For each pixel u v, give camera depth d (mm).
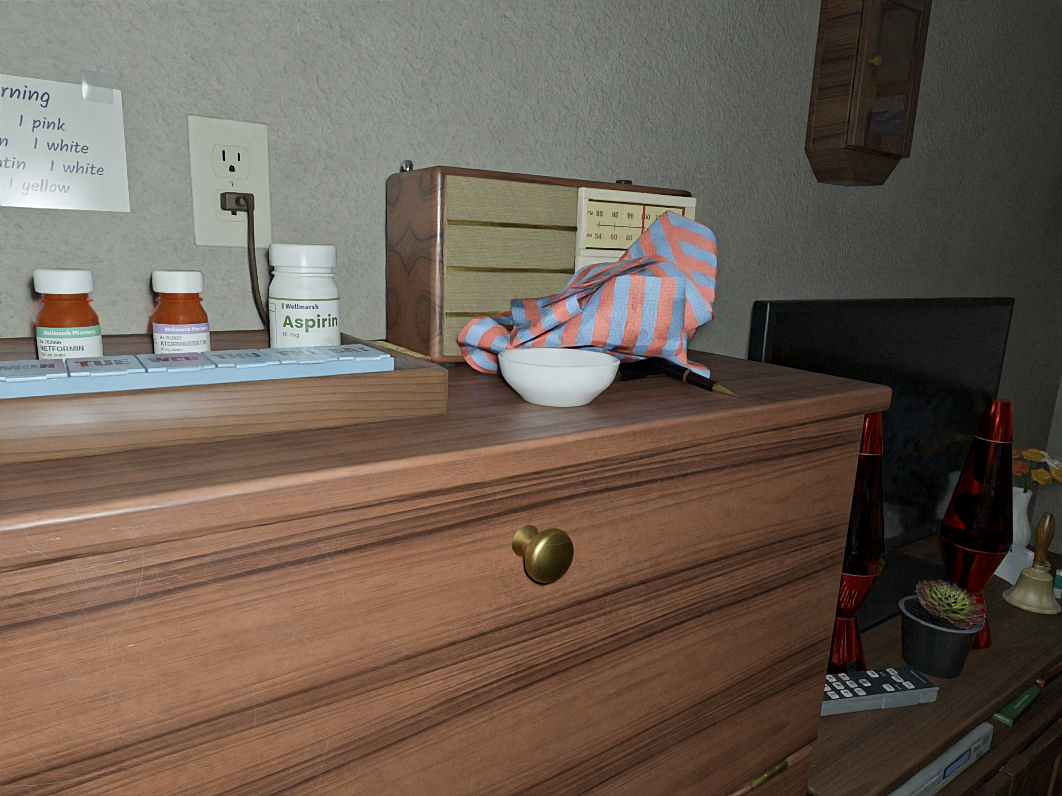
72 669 285
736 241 1077
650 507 466
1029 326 1763
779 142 1088
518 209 595
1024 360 1786
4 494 281
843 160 1089
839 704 876
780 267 1150
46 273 424
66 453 325
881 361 1080
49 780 288
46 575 273
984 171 1476
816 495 580
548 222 613
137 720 304
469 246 579
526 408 467
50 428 320
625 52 888
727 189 1043
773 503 546
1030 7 1452
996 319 1281
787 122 1090
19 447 314
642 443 441
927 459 1233
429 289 583
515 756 440
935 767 981
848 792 752
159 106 615
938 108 1327
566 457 407
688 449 476
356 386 400
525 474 393
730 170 1039
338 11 684
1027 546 1433
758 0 1003
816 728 660
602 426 428
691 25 941
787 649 602
